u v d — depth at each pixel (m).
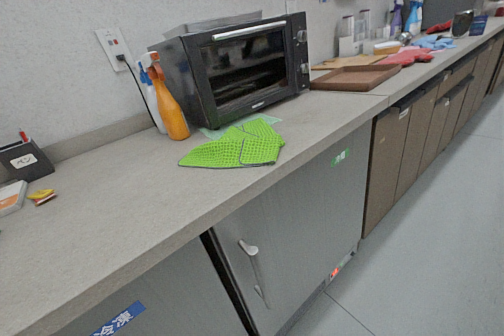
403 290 0.891
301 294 0.763
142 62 0.575
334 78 0.921
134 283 0.344
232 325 0.555
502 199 1.166
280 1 1.028
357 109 0.592
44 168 0.613
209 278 0.448
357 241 0.961
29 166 0.591
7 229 0.421
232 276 0.515
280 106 0.747
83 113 0.709
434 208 1.201
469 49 0.998
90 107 0.715
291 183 0.520
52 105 0.658
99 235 0.353
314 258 0.736
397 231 1.125
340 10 1.297
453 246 1.004
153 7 0.735
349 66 0.957
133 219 0.371
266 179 0.416
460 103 1.385
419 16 1.501
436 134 1.254
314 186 0.590
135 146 0.685
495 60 1.660
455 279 0.889
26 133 0.642
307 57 0.759
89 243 0.341
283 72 0.768
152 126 0.839
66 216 0.420
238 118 0.720
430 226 1.113
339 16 1.308
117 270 0.290
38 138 0.662
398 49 1.103
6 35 0.563
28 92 0.619
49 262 0.323
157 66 0.546
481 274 0.886
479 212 1.127
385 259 1.014
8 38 0.567
